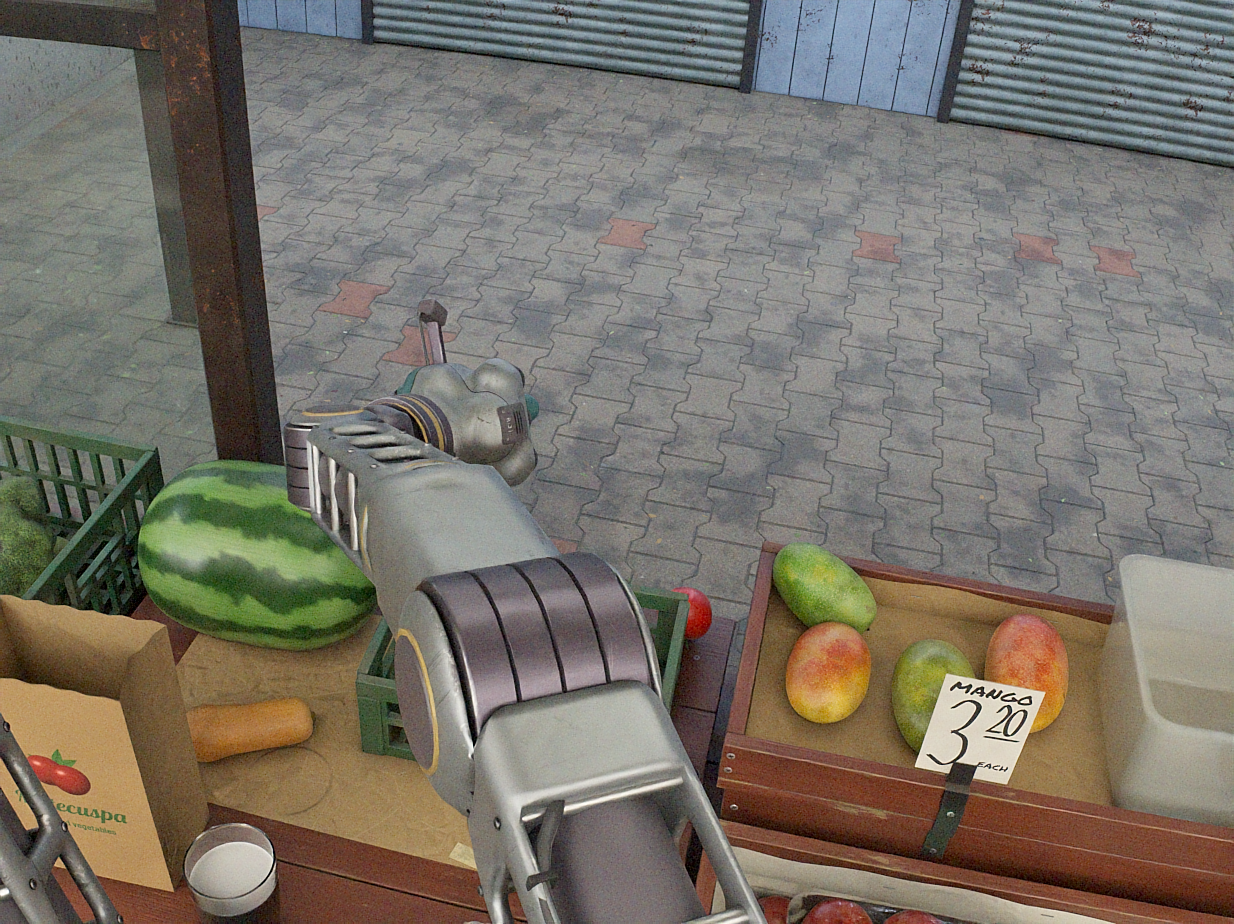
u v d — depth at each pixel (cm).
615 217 432.3
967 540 301.5
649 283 395.5
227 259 139.2
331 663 137.8
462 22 550.1
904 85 525.6
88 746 101.4
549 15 540.6
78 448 148.6
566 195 444.3
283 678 135.5
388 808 122.5
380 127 485.8
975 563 294.7
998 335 382.5
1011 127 522.4
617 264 404.5
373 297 379.0
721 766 117.0
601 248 412.9
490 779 51.3
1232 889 113.3
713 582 284.5
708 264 408.2
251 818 120.4
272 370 154.4
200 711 123.6
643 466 318.3
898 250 425.1
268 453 157.9
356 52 555.0
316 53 551.5
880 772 113.3
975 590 134.7
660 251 413.5
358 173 450.2
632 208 438.8
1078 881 117.2
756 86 540.9
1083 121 513.0
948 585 135.1
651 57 540.5
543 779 50.7
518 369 114.9
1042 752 122.5
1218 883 113.2
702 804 51.7
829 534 300.5
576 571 58.1
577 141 484.5
